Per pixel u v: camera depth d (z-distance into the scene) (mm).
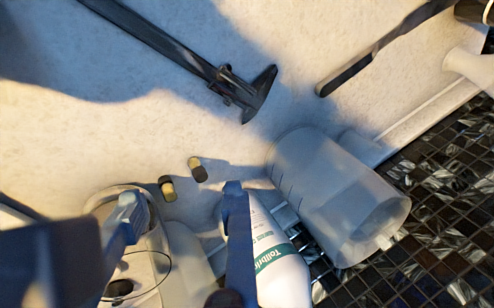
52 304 60
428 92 498
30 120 222
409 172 458
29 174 245
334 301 371
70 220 71
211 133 317
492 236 363
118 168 285
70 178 266
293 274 298
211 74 272
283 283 292
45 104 220
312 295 384
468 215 387
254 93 308
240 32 265
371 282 371
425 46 416
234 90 295
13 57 195
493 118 471
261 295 298
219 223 377
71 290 65
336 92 379
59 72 213
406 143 483
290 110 356
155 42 231
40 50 200
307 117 379
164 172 316
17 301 60
